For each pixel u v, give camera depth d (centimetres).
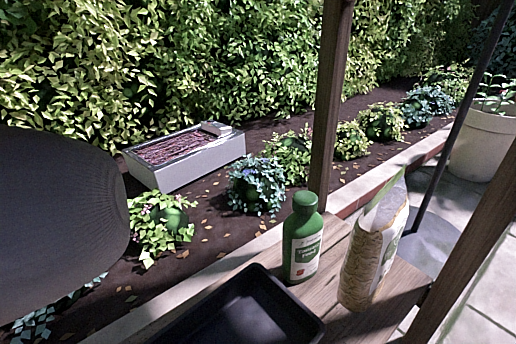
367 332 45.8
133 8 130.2
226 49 168.6
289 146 123.2
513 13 282.8
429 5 279.1
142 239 83.1
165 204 85.1
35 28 109.1
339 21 47.5
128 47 131.8
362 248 39.7
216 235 92.6
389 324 46.9
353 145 136.5
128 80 133.2
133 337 45.8
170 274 78.7
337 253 61.3
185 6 130.4
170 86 156.7
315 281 54.9
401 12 238.8
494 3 346.2
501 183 36.3
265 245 84.9
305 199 45.0
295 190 115.9
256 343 44.2
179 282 76.2
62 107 123.9
